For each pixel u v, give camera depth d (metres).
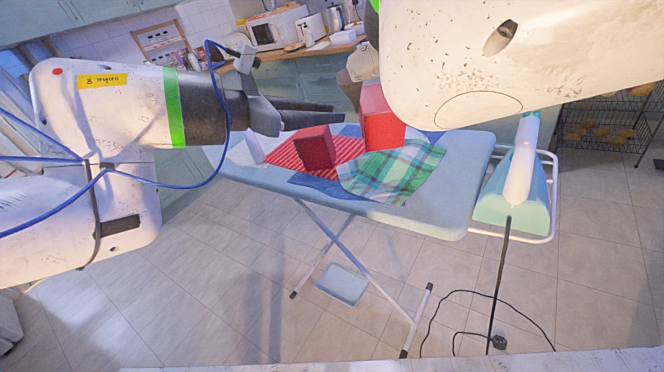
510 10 0.100
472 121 0.151
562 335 1.028
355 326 1.242
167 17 2.438
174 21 2.470
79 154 0.272
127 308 1.643
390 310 1.262
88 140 0.274
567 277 1.188
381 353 1.129
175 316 1.516
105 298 1.753
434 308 1.222
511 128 1.625
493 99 0.128
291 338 1.267
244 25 2.879
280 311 1.390
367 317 1.261
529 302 1.147
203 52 2.549
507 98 0.126
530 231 0.442
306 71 2.187
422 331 1.158
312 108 0.470
